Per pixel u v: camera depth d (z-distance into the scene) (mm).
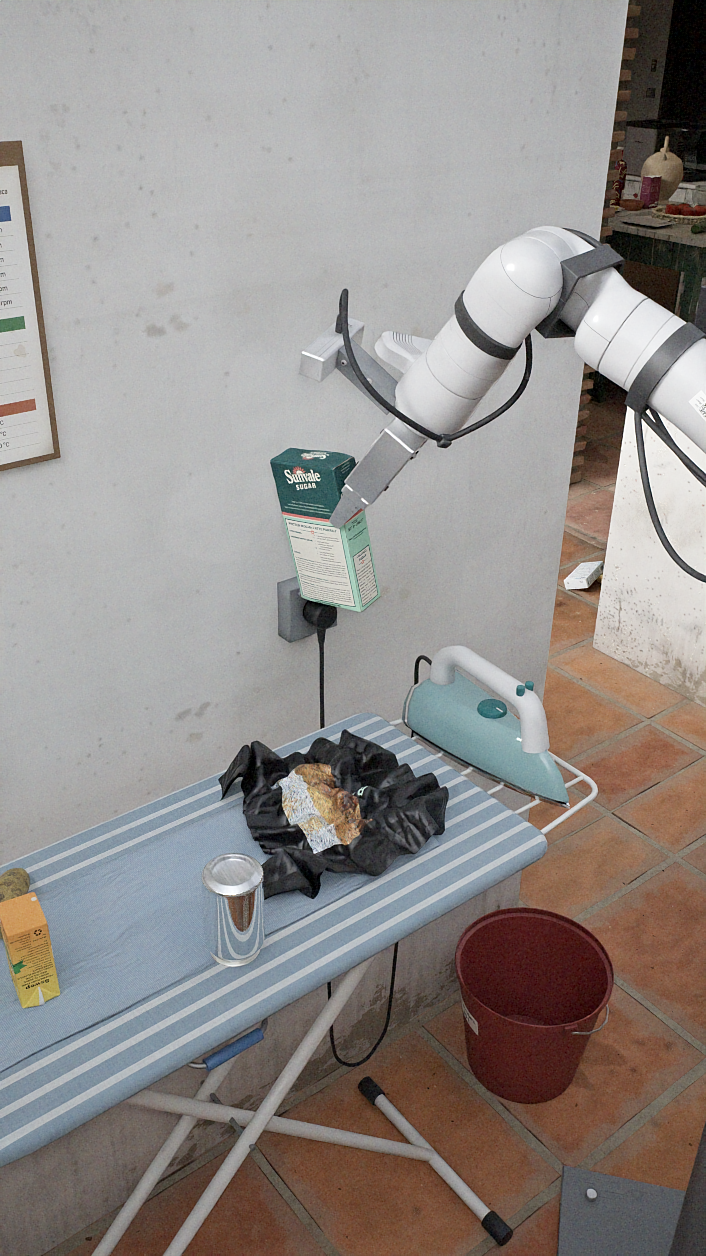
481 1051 2038
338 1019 2069
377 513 1590
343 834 1358
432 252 1456
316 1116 2042
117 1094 1065
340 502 1134
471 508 1712
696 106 8933
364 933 1245
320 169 1301
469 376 985
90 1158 1786
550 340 1666
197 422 1339
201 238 1243
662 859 2663
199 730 1549
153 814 1422
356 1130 2017
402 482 1596
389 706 1785
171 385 1296
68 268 1163
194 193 1216
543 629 1962
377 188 1362
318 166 1298
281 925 1252
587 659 3470
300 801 1384
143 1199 1548
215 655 1510
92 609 1356
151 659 1445
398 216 1399
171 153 1181
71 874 1323
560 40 1444
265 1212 1878
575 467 4716
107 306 1207
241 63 1188
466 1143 1996
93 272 1181
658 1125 2033
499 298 908
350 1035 2117
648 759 3015
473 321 943
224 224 1254
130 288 1215
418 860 1351
